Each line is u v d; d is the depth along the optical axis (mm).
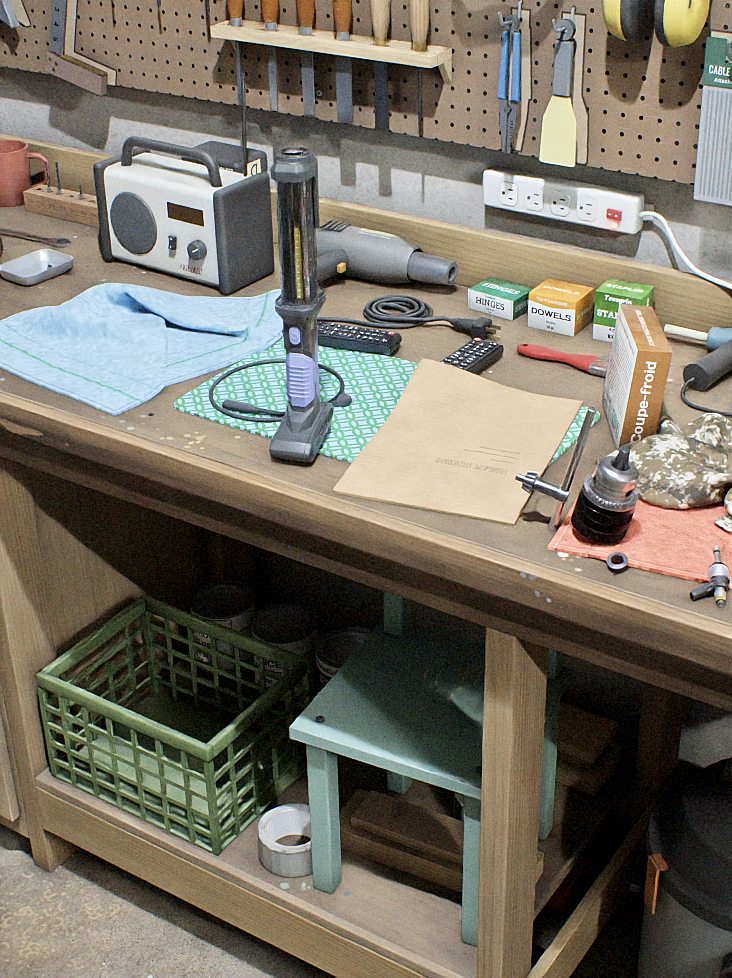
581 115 1940
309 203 1601
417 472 1676
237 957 2265
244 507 1704
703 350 1960
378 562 1694
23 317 2063
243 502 1701
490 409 1804
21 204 2505
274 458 1725
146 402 1856
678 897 1899
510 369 1919
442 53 1984
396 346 1956
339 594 2658
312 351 1680
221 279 2133
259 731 2410
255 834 2203
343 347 1964
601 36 1876
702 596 1467
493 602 1622
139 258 2227
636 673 1554
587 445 1739
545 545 1553
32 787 2334
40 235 2379
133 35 2300
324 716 1971
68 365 1943
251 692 2499
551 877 2116
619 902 2208
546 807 2148
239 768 2325
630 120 1905
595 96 1917
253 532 1788
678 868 1919
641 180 1984
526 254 2079
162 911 2350
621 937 2285
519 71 1933
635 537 1554
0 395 1882
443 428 1766
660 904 1965
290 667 2261
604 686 2407
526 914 1914
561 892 2315
